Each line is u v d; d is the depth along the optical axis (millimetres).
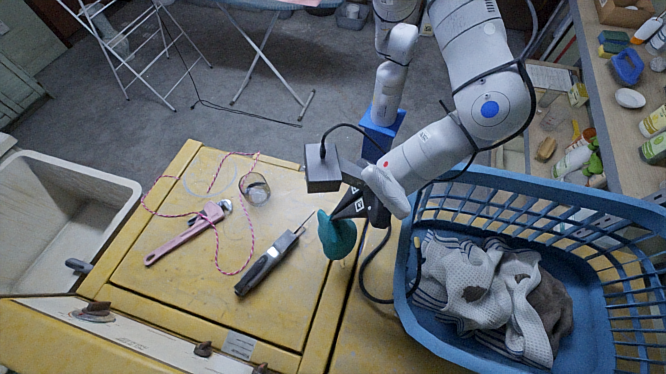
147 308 690
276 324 668
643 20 1192
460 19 305
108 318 606
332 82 2469
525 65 1755
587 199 563
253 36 2831
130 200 916
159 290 709
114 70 2068
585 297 686
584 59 1165
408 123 2216
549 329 595
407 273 720
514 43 2733
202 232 788
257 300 695
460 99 318
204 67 2590
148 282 720
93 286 718
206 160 915
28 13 2411
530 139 1458
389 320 672
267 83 2470
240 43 2773
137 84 2479
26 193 1065
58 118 2278
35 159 1015
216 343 650
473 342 640
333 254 653
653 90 1031
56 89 2455
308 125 2215
